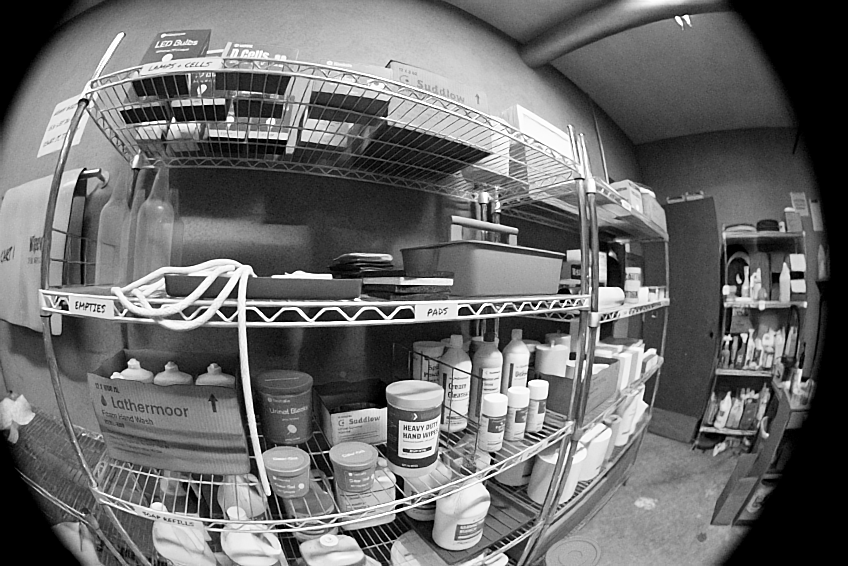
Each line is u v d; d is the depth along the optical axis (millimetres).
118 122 516
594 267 739
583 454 821
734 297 1156
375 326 947
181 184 668
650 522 743
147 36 483
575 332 1218
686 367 1594
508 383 801
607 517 1015
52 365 166
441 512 644
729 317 1352
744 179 1037
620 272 960
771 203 696
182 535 320
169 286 319
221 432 432
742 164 1014
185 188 675
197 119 471
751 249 1076
